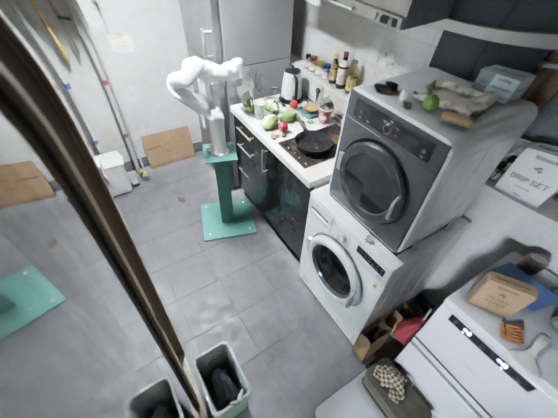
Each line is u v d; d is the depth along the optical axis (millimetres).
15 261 202
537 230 1393
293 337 1977
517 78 1121
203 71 1819
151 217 2620
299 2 2278
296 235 2149
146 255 2352
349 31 1979
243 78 2025
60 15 2096
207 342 1929
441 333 1386
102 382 262
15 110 437
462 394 1432
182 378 1270
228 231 2539
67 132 789
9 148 312
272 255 2410
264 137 1989
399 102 1144
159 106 2786
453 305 1263
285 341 1957
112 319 391
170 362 1030
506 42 1348
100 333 310
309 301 2156
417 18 1381
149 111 2766
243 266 2326
